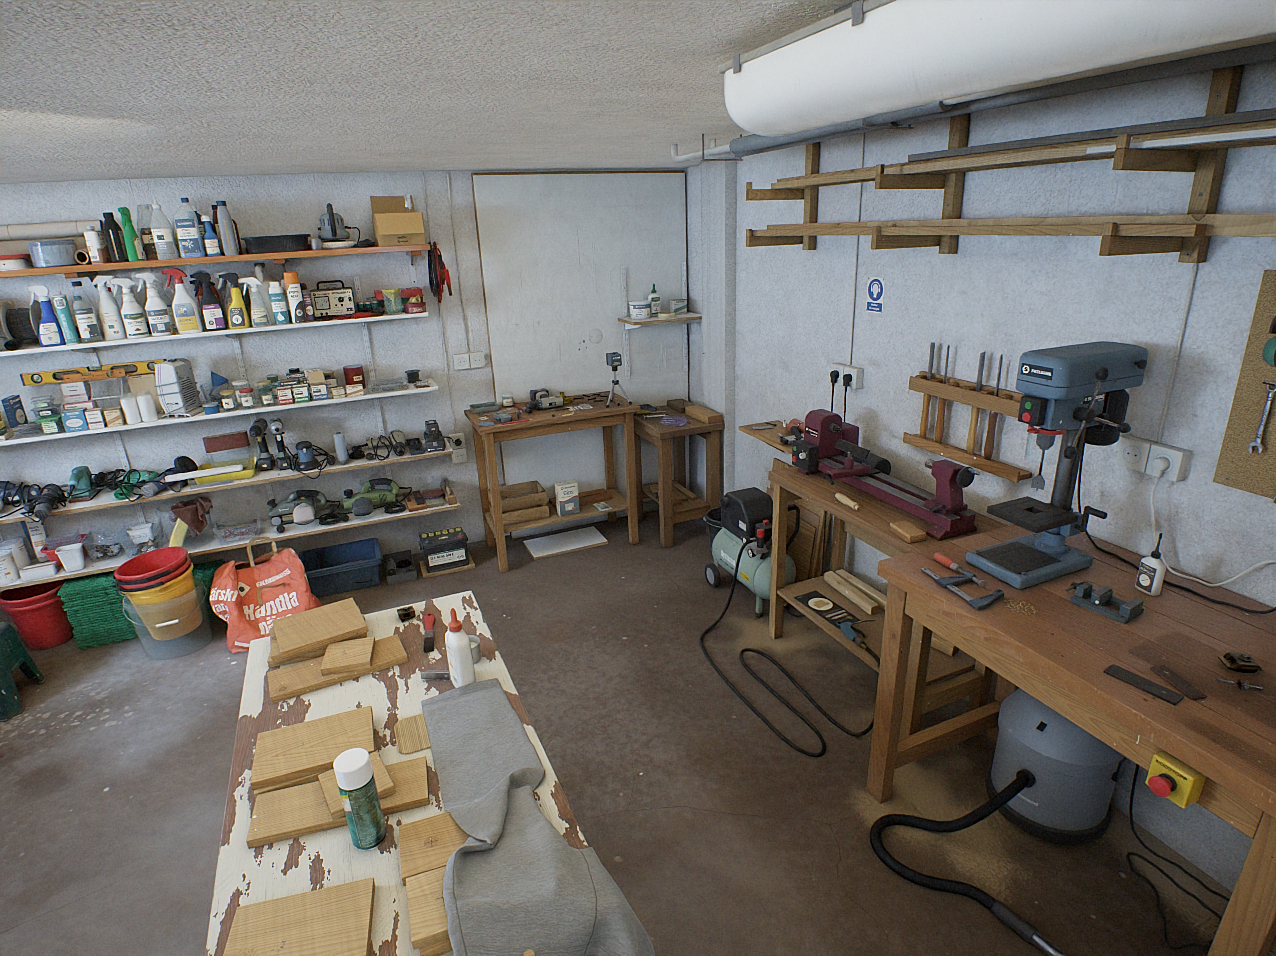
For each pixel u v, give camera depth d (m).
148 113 1.651
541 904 1.084
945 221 2.081
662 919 1.869
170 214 3.162
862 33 0.970
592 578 3.752
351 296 3.431
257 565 3.347
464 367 3.877
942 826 2.053
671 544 4.075
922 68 0.908
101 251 2.880
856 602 2.887
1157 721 1.298
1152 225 1.498
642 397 4.347
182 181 3.143
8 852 2.122
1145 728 1.315
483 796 1.304
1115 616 1.630
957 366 2.454
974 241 2.297
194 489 3.281
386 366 3.749
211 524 3.635
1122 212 1.838
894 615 2.004
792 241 3.055
